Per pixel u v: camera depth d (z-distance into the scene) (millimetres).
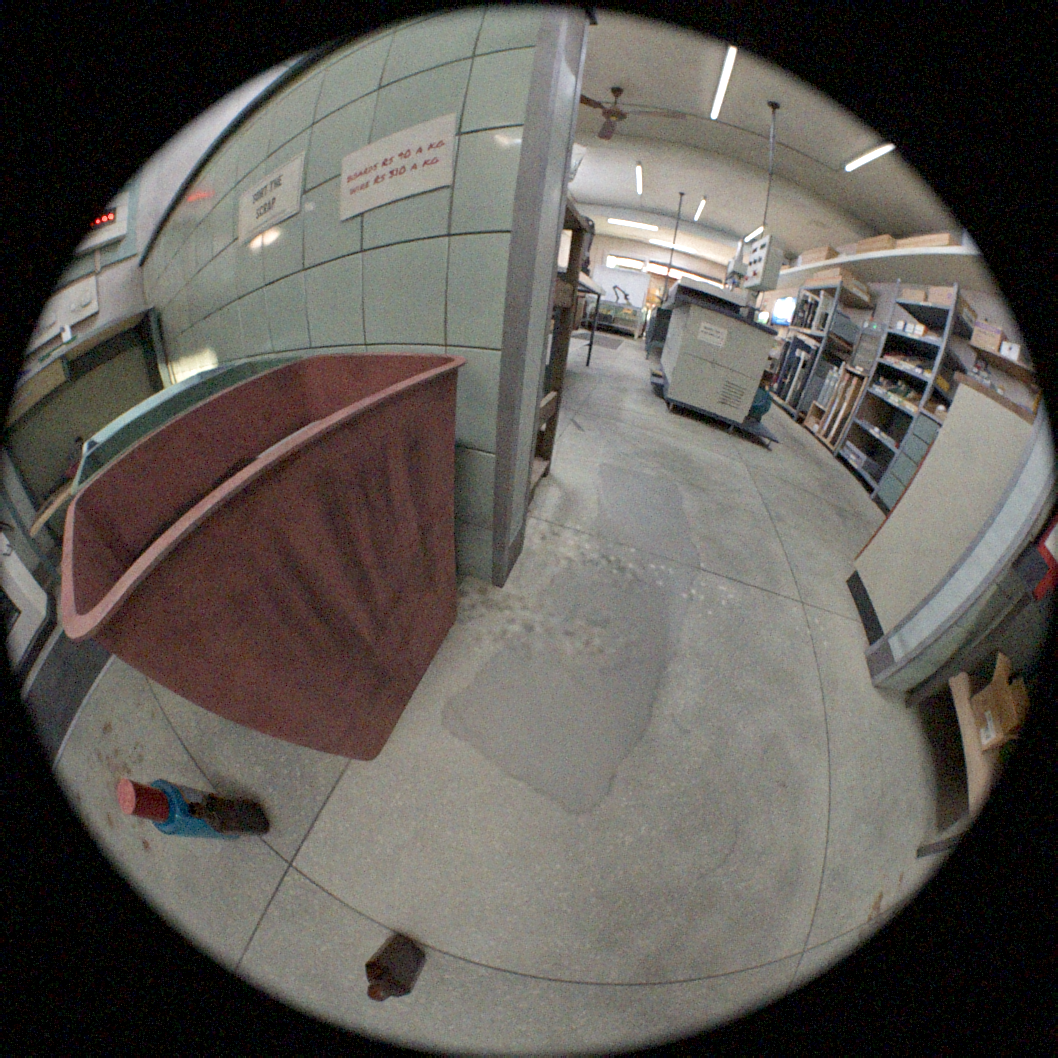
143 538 170
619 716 459
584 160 2080
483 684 488
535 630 578
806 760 350
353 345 394
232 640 122
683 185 2116
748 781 346
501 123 137
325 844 236
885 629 492
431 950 139
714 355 1382
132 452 139
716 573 731
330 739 238
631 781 372
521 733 430
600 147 1511
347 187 207
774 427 2132
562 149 186
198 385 331
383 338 372
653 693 491
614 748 416
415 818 305
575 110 143
